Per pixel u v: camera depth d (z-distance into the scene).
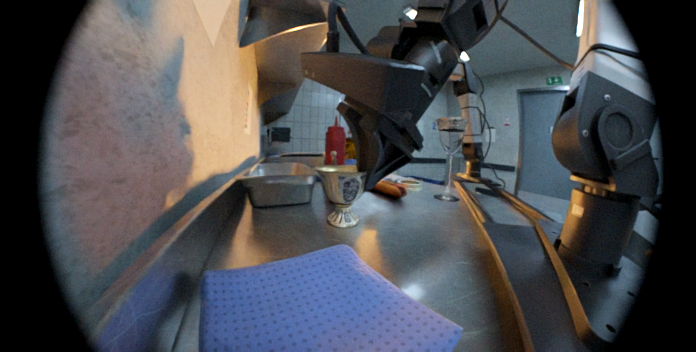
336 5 0.081
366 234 0.207
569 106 0.055
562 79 0.886
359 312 0.085
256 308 0.076
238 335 0.051
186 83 0.116
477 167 0.516
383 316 0.080
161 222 0.083
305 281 0.111
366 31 1.724
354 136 0.187
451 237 0.185
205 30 0.114
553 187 1.316
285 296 0.093
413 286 0.111
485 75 2.181
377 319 0.078
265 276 0.105
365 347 0.058
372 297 0.097
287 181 0.286
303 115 1.846
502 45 1.228
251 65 0.495
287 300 0.090
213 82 0.196
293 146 1.848
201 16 0.091
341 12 0.089
